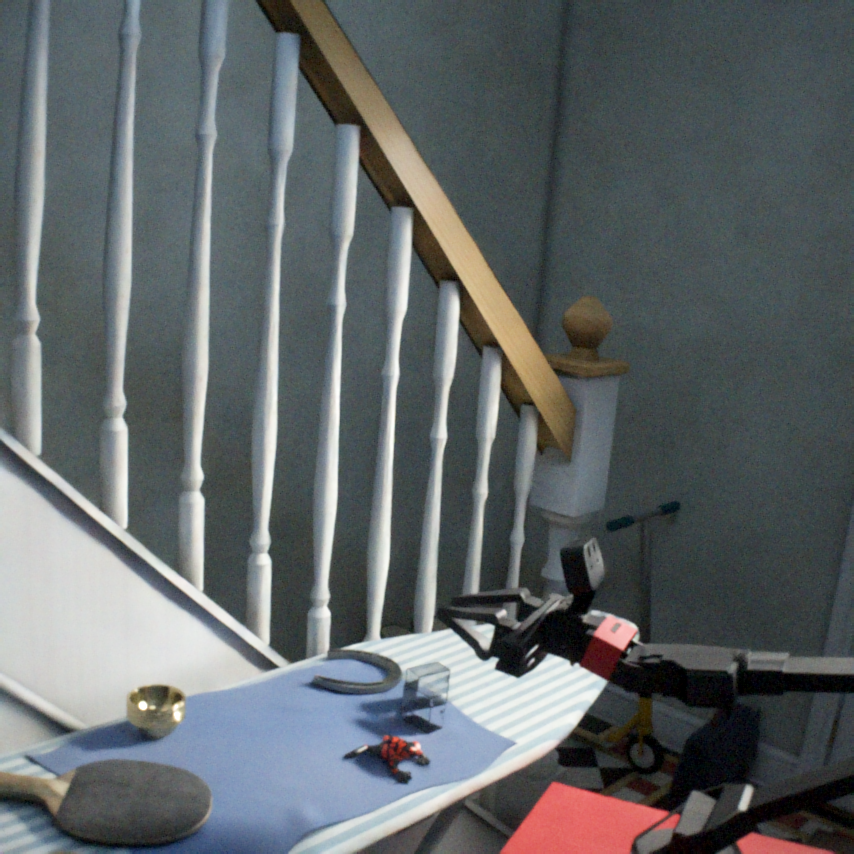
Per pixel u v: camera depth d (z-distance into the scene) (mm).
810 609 2666
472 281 1563
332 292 1410
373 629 1610
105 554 1215
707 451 2829
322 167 2441
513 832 2007
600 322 1815
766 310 2658
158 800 1047
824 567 2627
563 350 3120
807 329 2586
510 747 1250
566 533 1919
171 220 2178
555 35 2942
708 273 2760
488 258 2941
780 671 936
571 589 1010
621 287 2954
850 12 2380
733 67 2621
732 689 936
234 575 2521
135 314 2166
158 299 2200
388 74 2521
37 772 1094
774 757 2762
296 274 2459
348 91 1311
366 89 1332
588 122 2954
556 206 3071
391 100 2548
